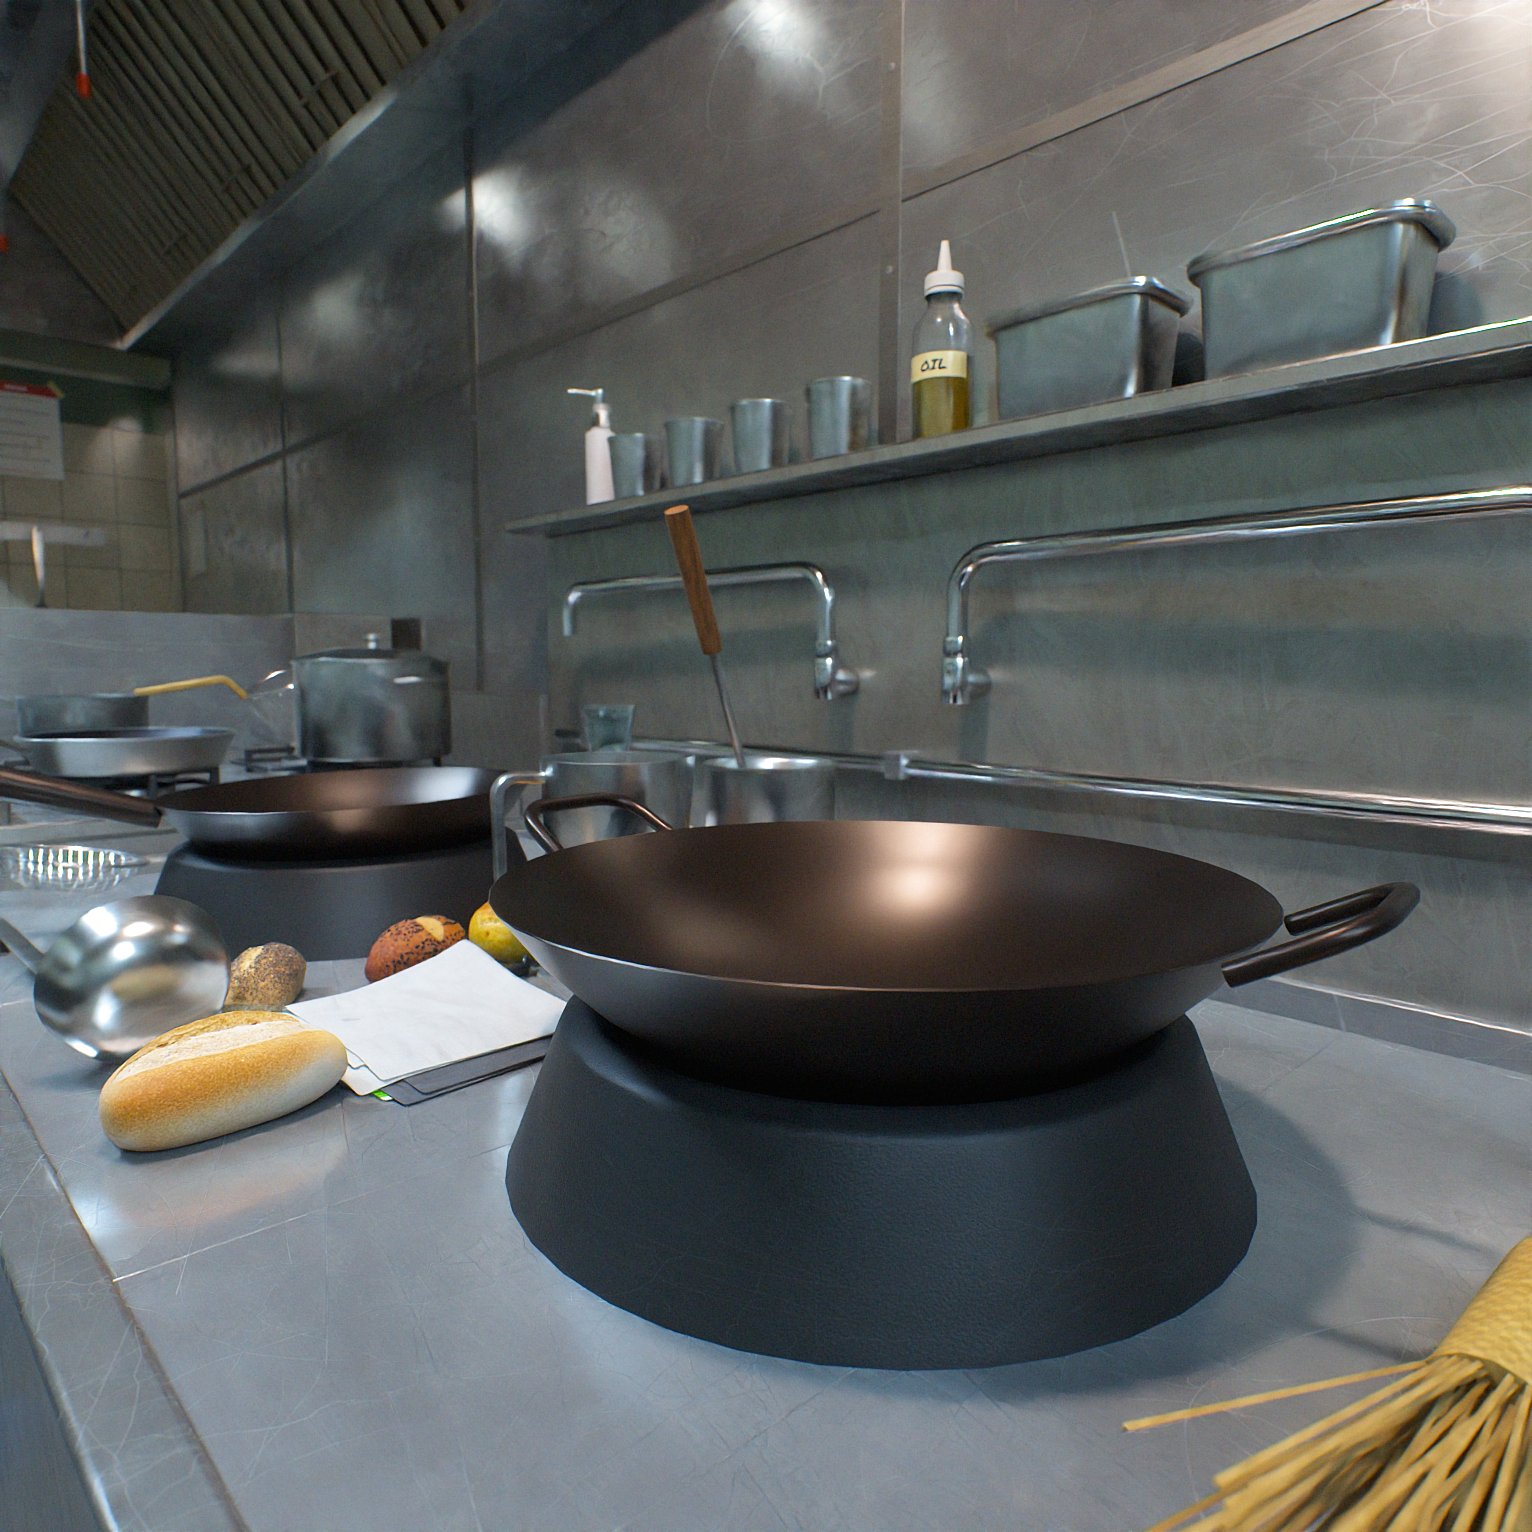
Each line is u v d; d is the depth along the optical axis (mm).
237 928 911
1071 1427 353
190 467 3229
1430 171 808
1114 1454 341
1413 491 776
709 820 977
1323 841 838
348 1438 347
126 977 628
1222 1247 445
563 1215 454
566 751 1649
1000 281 1092
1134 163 979
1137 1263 412
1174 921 586
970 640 1033
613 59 1548
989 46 1084
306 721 1574
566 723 1643
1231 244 920
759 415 1239
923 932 693
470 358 1912
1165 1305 413
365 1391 370
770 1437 348
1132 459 934
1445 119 799
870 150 1207
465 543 1975
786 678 1275
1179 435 902
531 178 1729
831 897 721
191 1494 298
